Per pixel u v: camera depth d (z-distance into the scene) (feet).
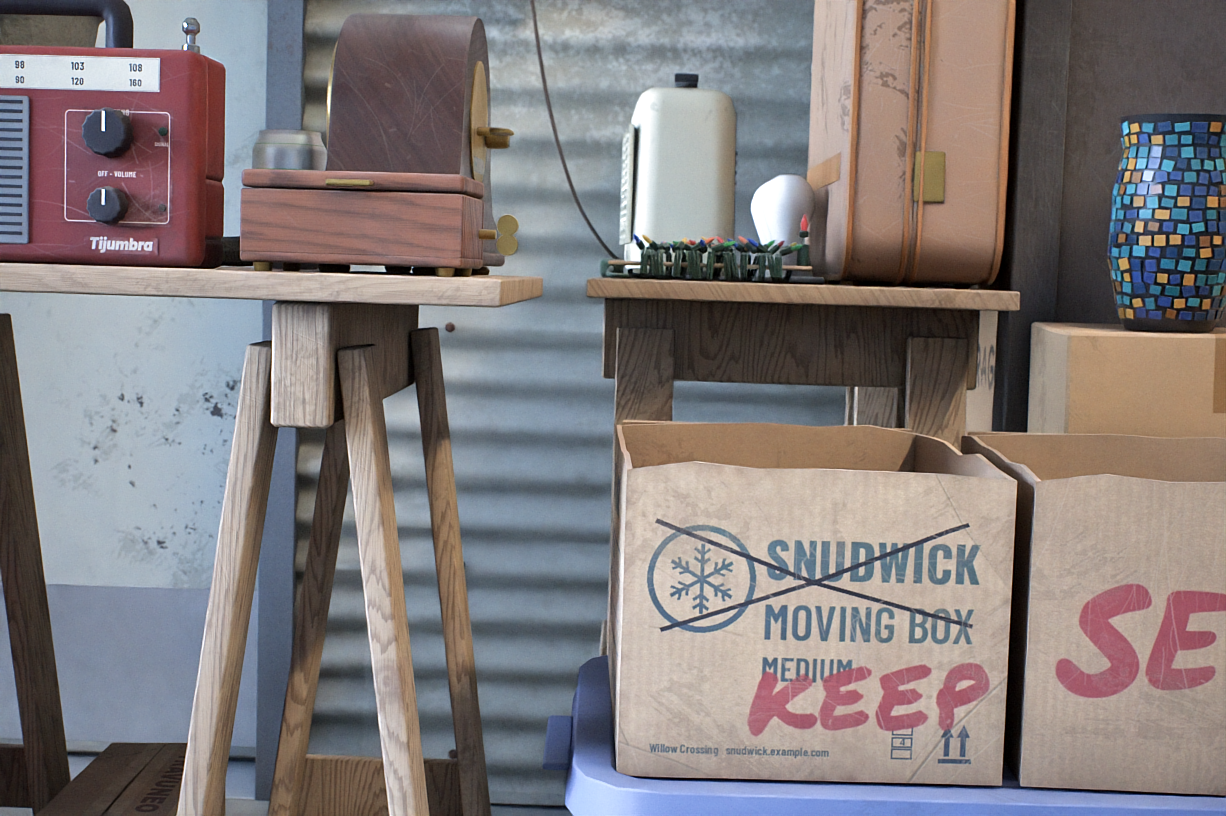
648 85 7.784
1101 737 3.939
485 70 4.811
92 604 8.533
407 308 5.039
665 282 5.477
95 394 8.453
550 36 7.771
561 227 7.846
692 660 3.917
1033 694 3.942
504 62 7.840
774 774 3.948
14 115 3.752
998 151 5.577
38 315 8.426
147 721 8.577
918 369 5.784
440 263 3.743
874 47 5.546
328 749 8.048
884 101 5.559
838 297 5.473
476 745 5.180
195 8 8.295
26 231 3.772
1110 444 4.987
